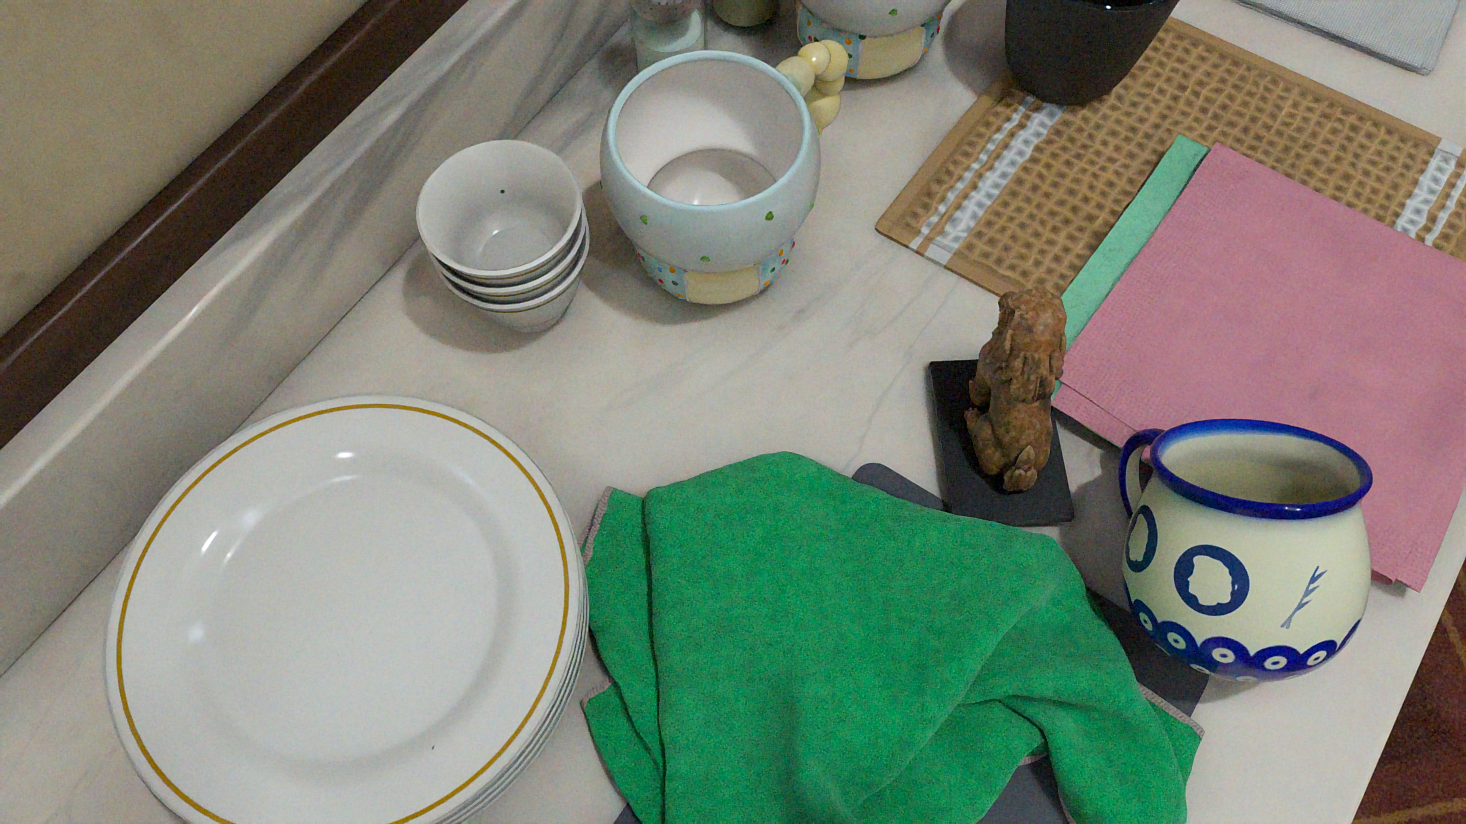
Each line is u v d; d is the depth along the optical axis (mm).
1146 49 624
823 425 532
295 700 446
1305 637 413
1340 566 410
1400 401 515
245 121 473
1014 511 500
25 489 440
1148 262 550
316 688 448
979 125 603
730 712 455
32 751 471
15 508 440
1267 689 477
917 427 531
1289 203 553
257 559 471
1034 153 595
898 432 530
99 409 451
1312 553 406
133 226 451
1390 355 527
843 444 527
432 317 559
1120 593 496
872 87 618
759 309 559
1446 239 569
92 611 497
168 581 459
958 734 454
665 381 542
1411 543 480
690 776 445
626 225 495
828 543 483
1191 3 642
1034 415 472
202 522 470
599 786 463
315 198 495
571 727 473
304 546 473
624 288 565
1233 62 620
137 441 479
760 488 493
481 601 462
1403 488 493
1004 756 444
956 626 454
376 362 548
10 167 399
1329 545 407
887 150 600
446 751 429
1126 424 517
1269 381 522
